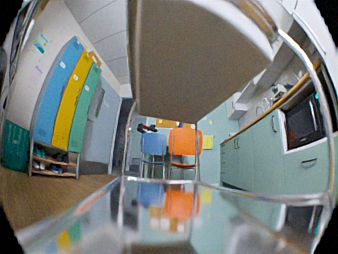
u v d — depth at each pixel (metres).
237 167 1.403
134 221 0.137
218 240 0.092
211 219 0.153
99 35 1.604
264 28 0.142
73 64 1.081
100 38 1.677
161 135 1.506
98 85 2.108
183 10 0.117
